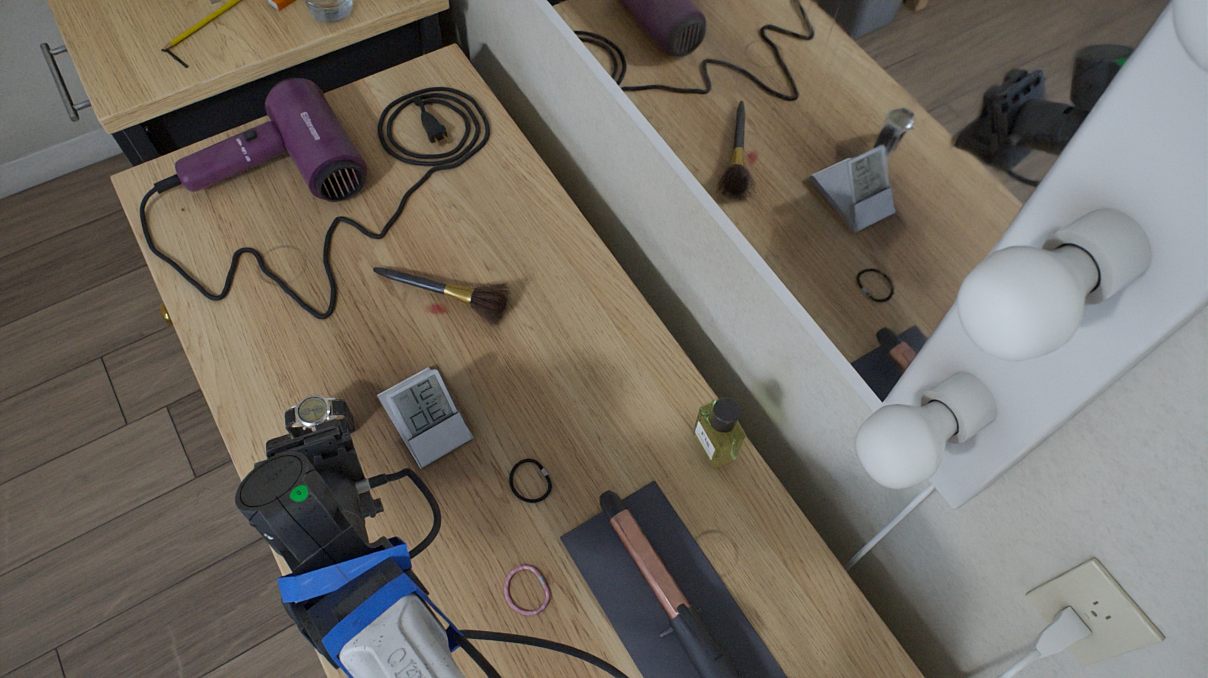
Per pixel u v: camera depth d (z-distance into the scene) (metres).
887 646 0.881
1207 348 0.490
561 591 0.892
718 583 0.902
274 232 1.095
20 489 1.677
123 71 1.165
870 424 0.592
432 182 1.147
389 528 0.916
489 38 1.332
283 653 1.555
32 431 1.737
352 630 0.568
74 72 1.892
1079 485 0.635
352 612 0.582
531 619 0.877
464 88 1.234
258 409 0.975
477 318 1.048
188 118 1.231
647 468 0.964
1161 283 0.444
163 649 1.548
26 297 1.888
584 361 1.026
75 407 1.768
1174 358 0.513
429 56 1.262
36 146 1.975
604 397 1.004
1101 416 0.585
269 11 1.235
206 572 1.618
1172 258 0.432
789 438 1.043
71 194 2.031
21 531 1.638
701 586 0.899
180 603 1.588
